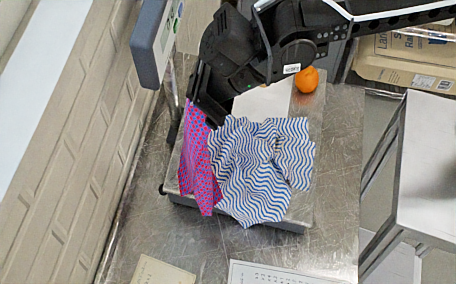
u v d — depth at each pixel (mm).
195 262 992
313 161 998
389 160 2149
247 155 987
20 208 619
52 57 681
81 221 829
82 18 719
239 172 957
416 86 2109
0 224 578
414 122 1092
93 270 932
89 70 763
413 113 1105
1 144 610
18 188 604
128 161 1044
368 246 1184
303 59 570
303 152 999
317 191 1078
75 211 796
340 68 2408
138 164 1071
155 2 781
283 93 1096
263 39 560
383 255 1123
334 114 1183
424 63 2030
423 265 1917
